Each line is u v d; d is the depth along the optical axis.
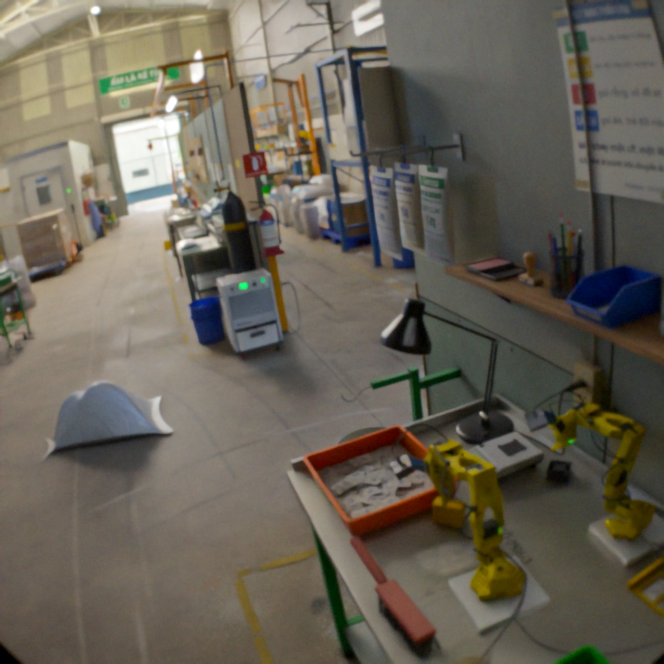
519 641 0.883
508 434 1.477
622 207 1.060
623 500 1.066
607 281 1.085
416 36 1.634
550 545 1.113
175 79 17.561
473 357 1.848
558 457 1.413
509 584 0.956
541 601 0.947
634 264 1.068
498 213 1.507
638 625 0.818
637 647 0.759
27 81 15.798
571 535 1.126
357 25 8.383
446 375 1.943
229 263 7.610
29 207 12.110
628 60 0.900
